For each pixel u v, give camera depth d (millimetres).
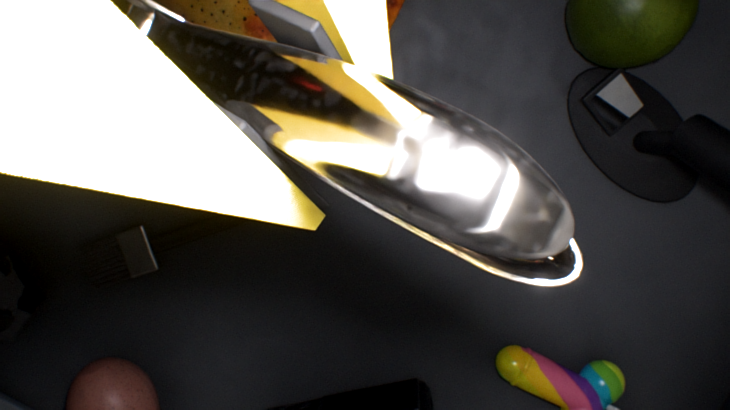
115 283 465
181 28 108
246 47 94
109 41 56
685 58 421
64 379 483
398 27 437
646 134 399
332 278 457
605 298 440
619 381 418
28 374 485
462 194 72
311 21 87
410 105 75
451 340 453
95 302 475
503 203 72
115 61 58
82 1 52
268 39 431
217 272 464
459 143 72
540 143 435
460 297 449
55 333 480
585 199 435
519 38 430
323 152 79
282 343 465
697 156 324
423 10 434
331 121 79
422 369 457
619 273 438
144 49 60
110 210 468
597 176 433
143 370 456
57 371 483
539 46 429
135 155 66
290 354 465
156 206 464
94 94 58
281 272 460
